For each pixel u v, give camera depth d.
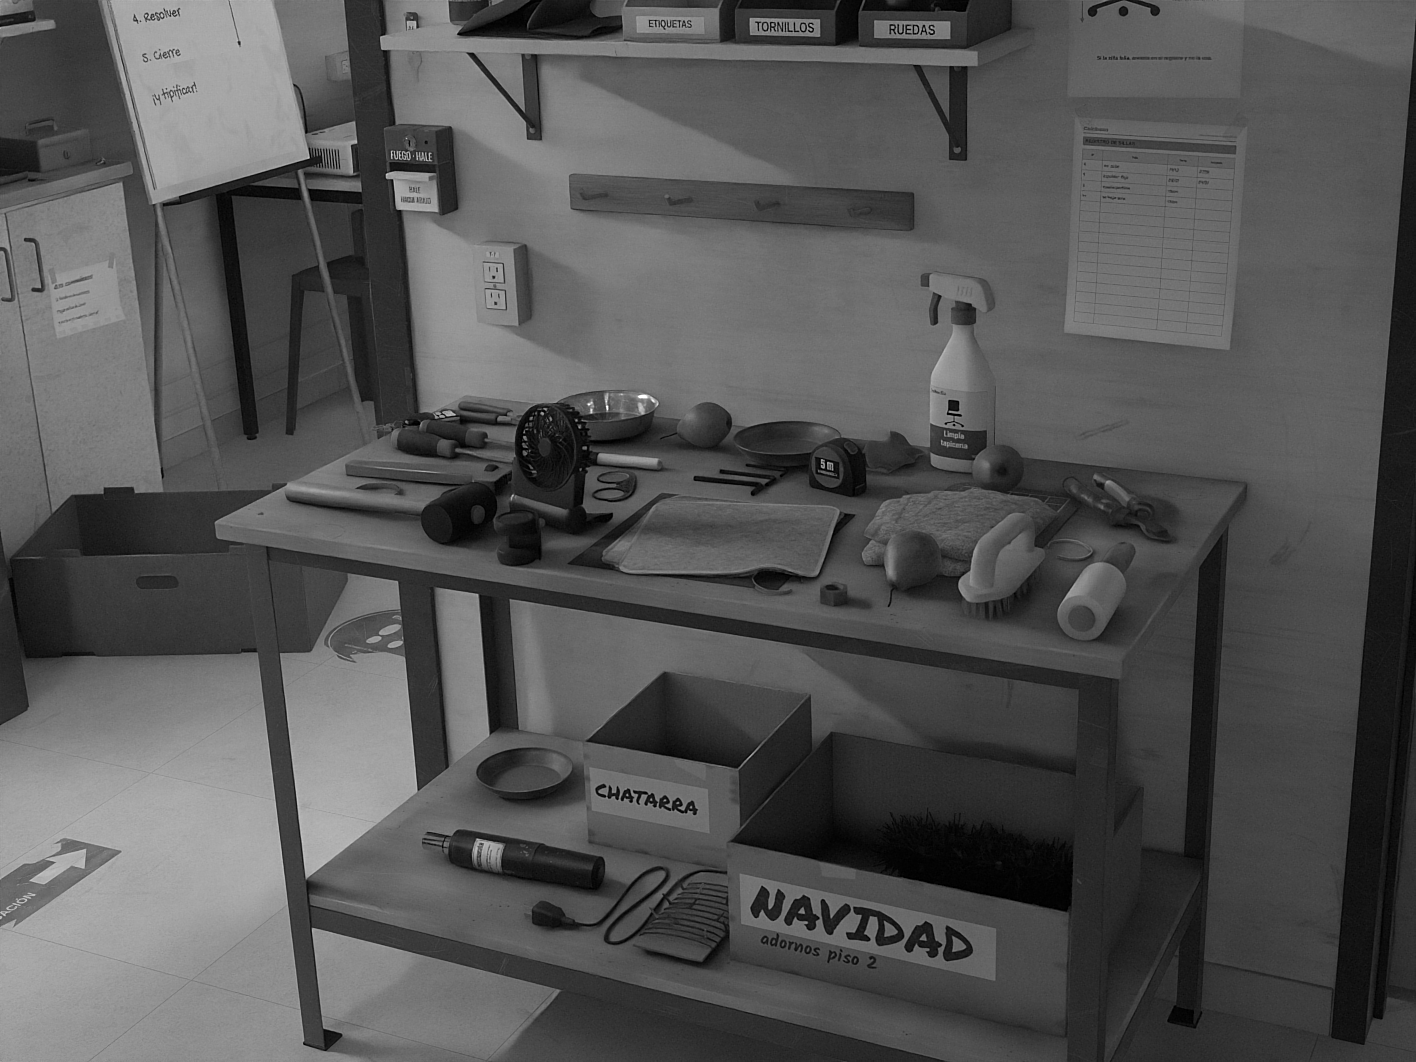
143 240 5.219
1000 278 2.687
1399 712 2.686
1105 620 2.135
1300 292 2.520
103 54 5.010
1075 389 2.691
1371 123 2.419
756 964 2.588
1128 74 2.522
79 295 4.564
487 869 2.821
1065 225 2.624
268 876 3.348
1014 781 2.724
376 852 2.900
